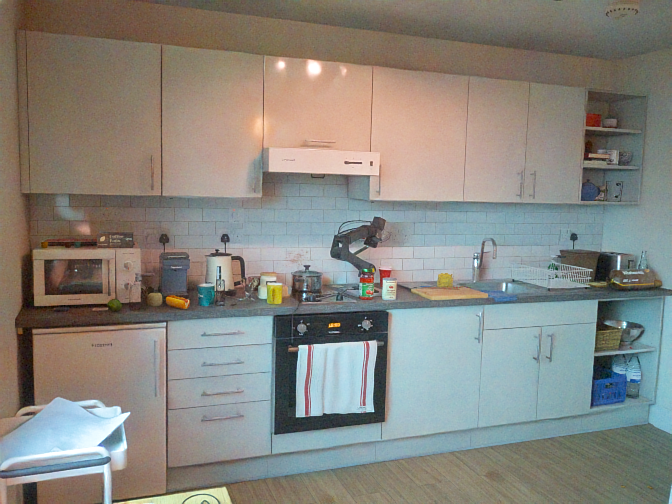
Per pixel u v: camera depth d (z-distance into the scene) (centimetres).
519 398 354.8
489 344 343.5
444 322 331.7
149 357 277.8
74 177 284.8
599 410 379.8
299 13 330.3
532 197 375.0
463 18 331.6
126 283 286.8
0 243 225.9
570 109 377.6
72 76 279.9
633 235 412.9
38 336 260.9
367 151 334.1
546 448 357.9
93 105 284.3
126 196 324.2
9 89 251.5
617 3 295.4
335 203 365.4
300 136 320.2
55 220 313.6
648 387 398.3
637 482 318.5
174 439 287.5
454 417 340.7
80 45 279.7
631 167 400.9
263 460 311.0
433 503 291.7
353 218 370.5
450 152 351.9
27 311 271.8
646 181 402.4
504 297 339.8
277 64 311.9
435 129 347.0
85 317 266.1
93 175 287.6
